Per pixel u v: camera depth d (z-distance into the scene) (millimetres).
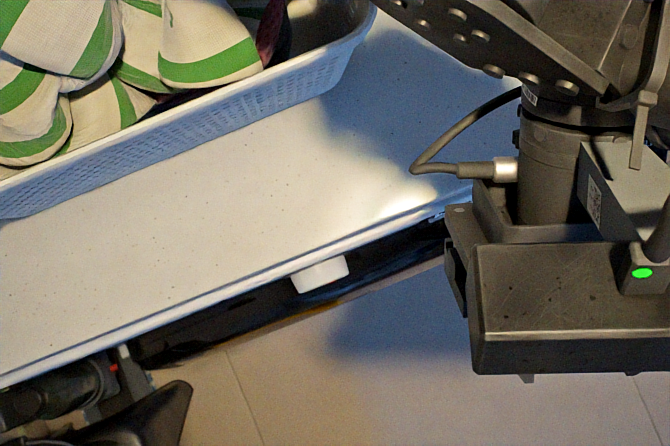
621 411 1608
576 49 311
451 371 1617
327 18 708
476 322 261
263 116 718
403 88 732
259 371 1621
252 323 938
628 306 256
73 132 557
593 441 1604
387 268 931
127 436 1275
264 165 728
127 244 725
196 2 549
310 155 729
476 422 1610
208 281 722
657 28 297
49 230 727
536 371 271
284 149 729
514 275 262
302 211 725
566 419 1608
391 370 1618
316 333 1625
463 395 1613
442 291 1627
